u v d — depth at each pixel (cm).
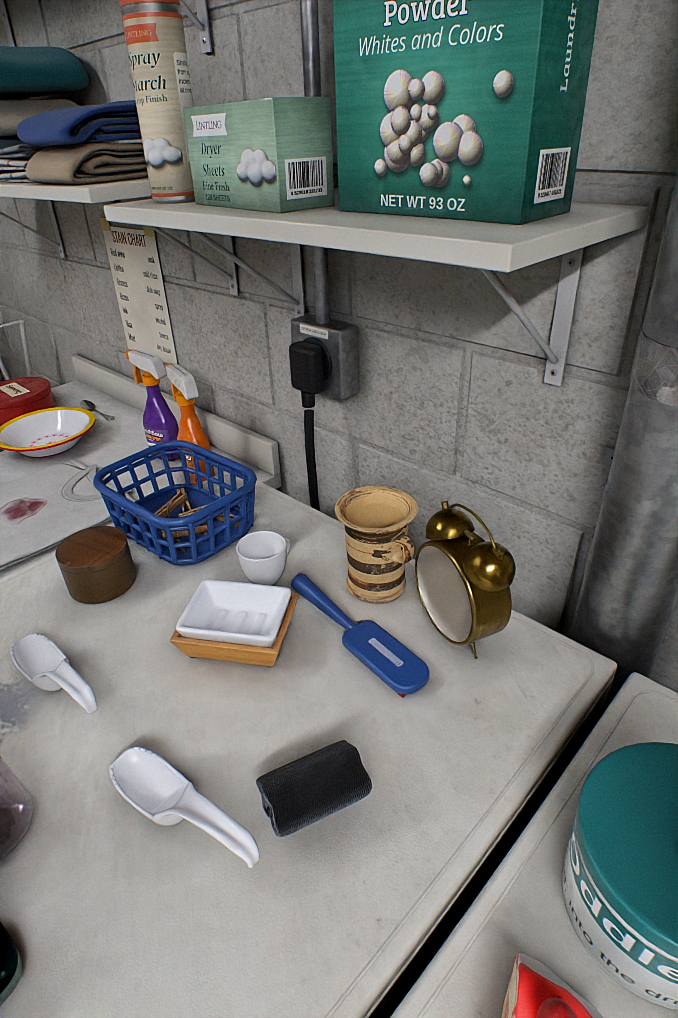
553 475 77.2
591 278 63.6
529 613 89.8
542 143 46.1
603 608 66.1
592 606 67.7
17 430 135.3
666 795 41.9
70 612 75.0
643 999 39.4
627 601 63.7
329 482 111.0
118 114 81.7
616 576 63.3
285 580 78.9
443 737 58.0
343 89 53.0
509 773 54.4
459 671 64.9
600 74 54.9
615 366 65.7
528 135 44.5
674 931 34.6
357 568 72.8
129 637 71.0
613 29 52.6
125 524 86.6
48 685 62.5
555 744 56.9
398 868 47.7
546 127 45.7
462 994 40.3
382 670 63.4
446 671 65.0
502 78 43.9
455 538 64.7
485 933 43.5
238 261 84.4
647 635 65.6
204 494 97.0
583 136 58.2
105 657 68.4
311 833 50.5
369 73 50.7
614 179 58.3
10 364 215.0
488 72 44.4
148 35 63.0
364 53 50.2
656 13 49.9
